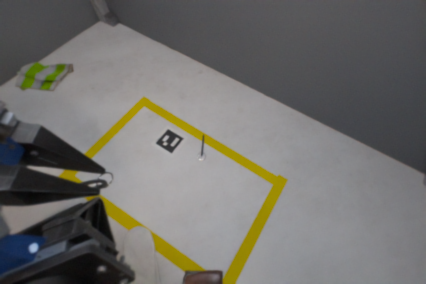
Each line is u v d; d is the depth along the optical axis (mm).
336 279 470
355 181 579
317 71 531
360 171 594
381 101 500
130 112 650
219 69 731
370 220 533
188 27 657
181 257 476
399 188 575
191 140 615
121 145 597
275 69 598
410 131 519
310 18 444
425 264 492
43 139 213
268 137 631
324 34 453
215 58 699
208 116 656
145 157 584
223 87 713
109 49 773
